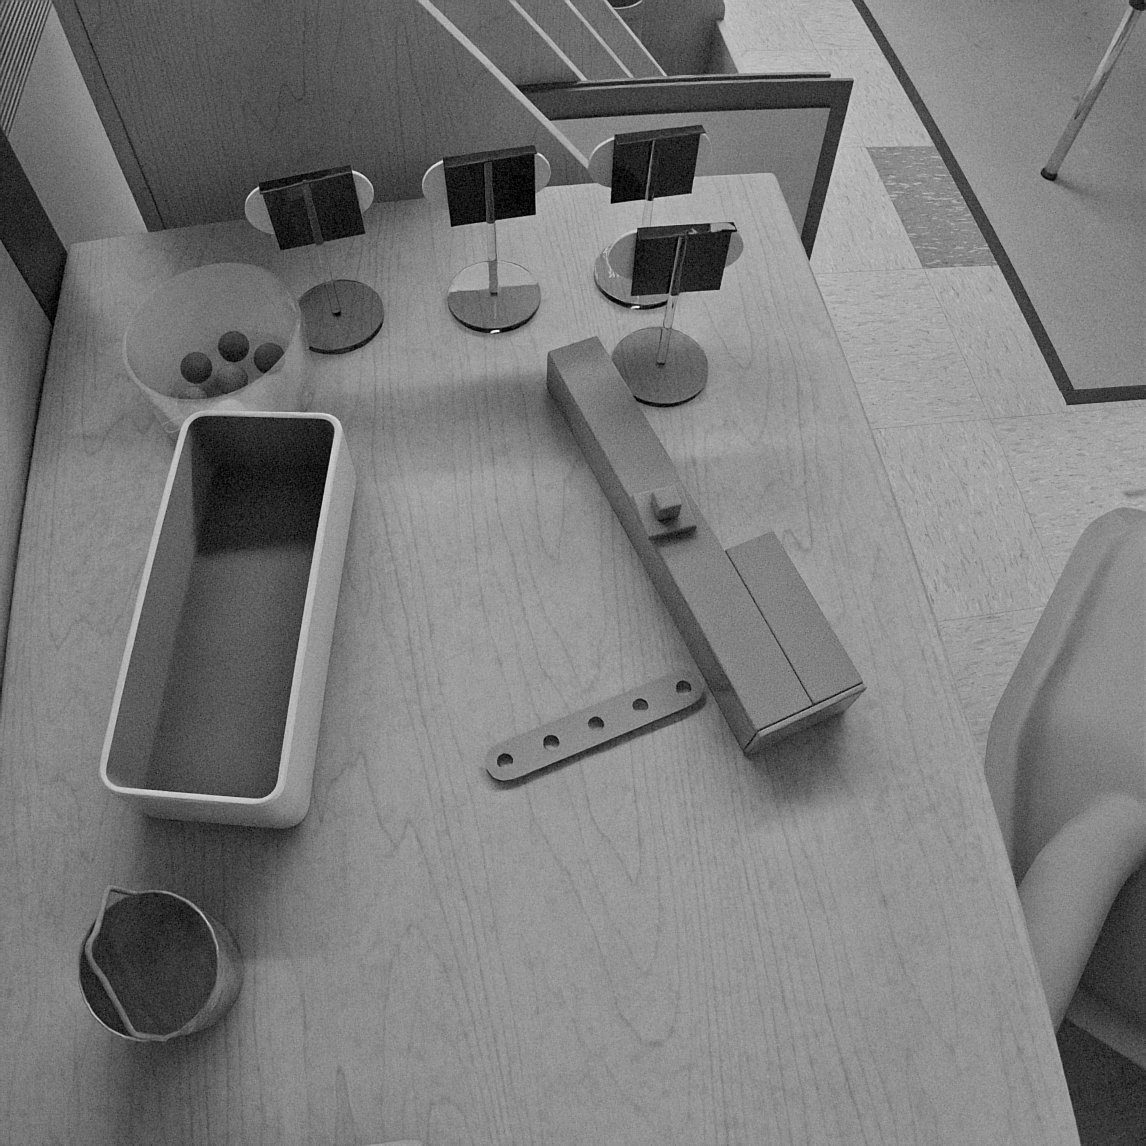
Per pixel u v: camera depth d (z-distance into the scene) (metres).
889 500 0.437
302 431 0.410
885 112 1.662
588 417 0.422
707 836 0.367
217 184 0.541
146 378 0.466
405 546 0.424
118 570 0.417
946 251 1.497
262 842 0.363
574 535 0.427
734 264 0.503
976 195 1.564
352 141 0.530
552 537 0.426
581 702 0.391
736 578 0.386
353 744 0.382
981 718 1.135
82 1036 0.327
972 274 1.475
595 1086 0.324
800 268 0.503
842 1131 0.316
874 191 1.559
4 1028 0.327
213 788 0.370
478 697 0.392
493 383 0.465
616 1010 0.337
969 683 1.156
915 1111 0.319
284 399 0.460
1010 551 1.242
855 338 1.406
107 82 0.466
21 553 0.420
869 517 0.432
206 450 0.420
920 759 0.380
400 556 0.421
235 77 0.479
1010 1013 0.334
